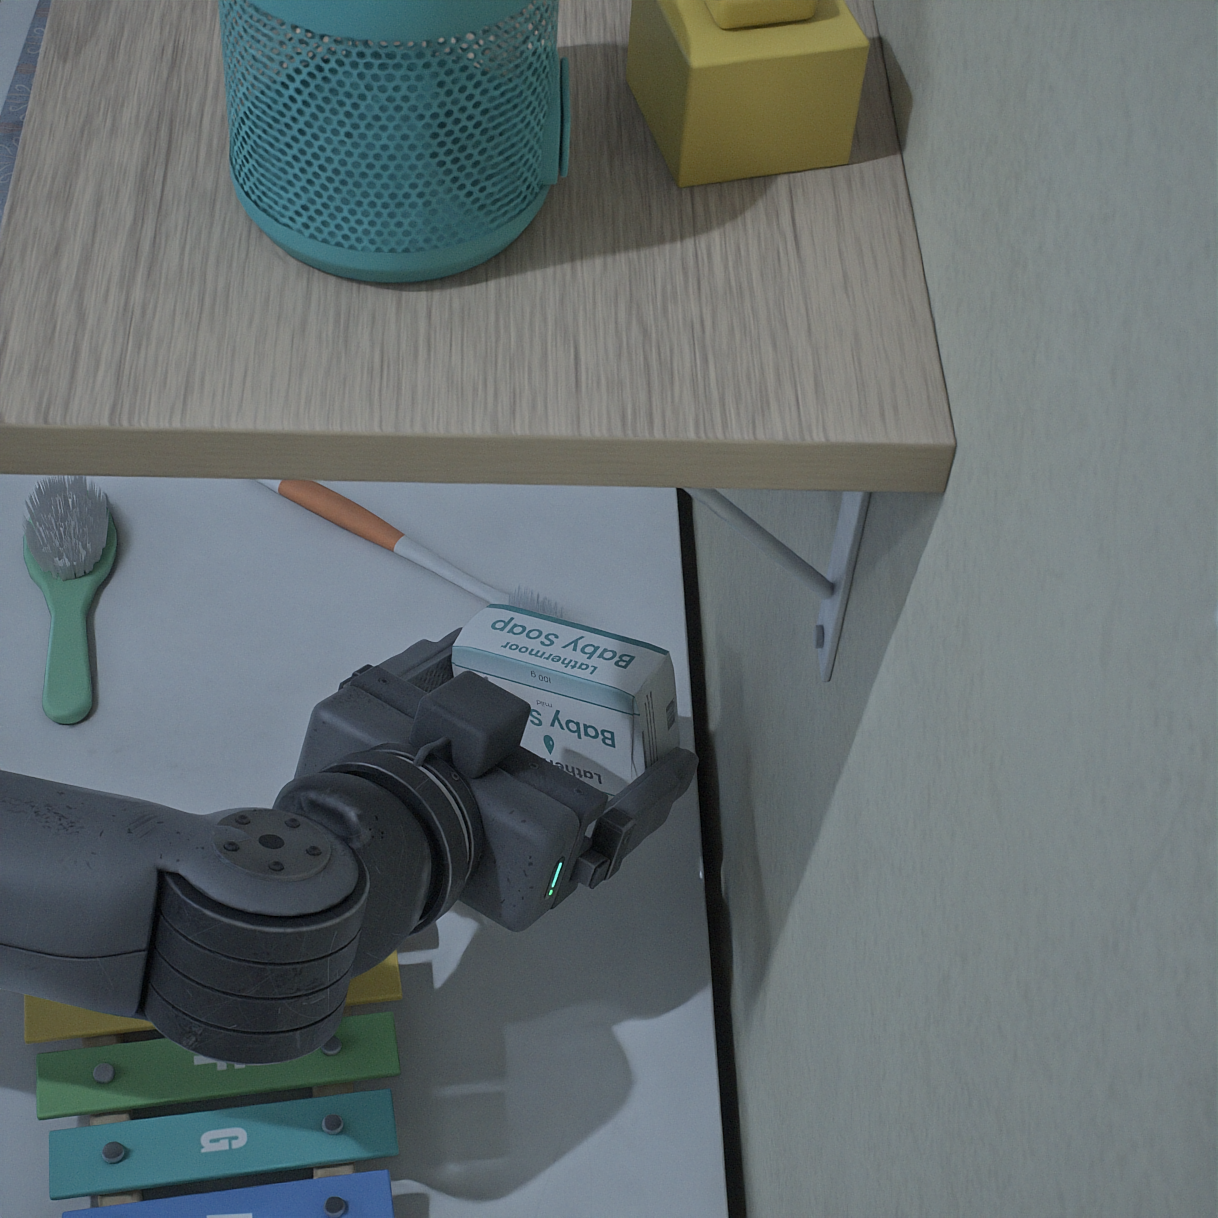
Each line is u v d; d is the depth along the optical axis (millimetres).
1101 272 420
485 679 856
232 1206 835
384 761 805
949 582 546
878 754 634
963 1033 523
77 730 1010
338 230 546
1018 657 478
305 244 553
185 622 1056
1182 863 368
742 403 543
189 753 1006
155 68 615
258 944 713
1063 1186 436
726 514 668
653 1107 905
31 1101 889
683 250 579
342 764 808
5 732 1007
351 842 766
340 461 536
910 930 586
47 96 603
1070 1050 433
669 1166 889
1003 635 491
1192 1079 361
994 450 502
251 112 588
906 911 591
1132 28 403
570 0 649
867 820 649
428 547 1097
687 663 1060
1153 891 383
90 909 716
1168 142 381
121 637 1047
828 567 707
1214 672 354
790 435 537
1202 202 363
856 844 667
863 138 615
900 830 601
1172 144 379
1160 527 382
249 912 713
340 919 725
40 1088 861
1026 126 478
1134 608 396
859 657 667
